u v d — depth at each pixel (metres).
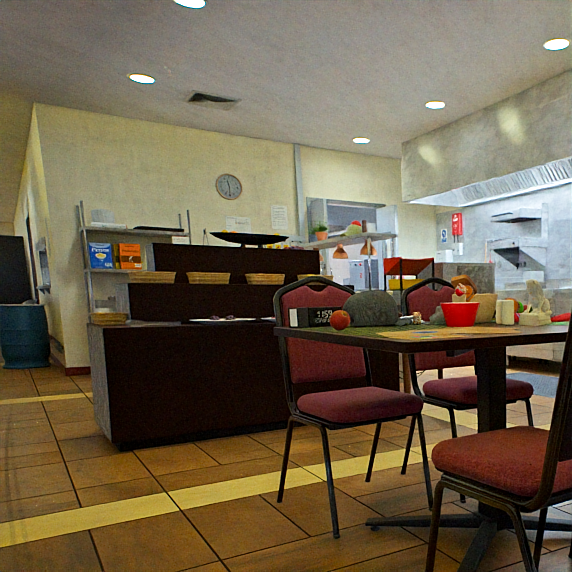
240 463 3.310
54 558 2.197
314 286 4.415
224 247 4.315
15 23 4.933
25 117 7.418
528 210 7.380
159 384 3.668
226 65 5.596
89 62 5.645
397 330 1.940
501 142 6.565
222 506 2.647
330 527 2.372
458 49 5.211
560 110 5.846
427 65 5.546
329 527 2.372
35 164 7.831
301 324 2.126
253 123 7.372
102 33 5.035
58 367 8.011
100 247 6.907
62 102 6.804
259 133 7.806
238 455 3.476
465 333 1.714
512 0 4.410
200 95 6.350
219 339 3.824
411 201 8.395
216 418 3.856
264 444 3.719
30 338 7.914
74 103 6.822
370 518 2.349
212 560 2.119
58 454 3.617
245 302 4.164
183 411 3.750
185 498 2.768
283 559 2.103
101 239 7.224
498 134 6.596
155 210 7.487
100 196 7.190
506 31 4.893
